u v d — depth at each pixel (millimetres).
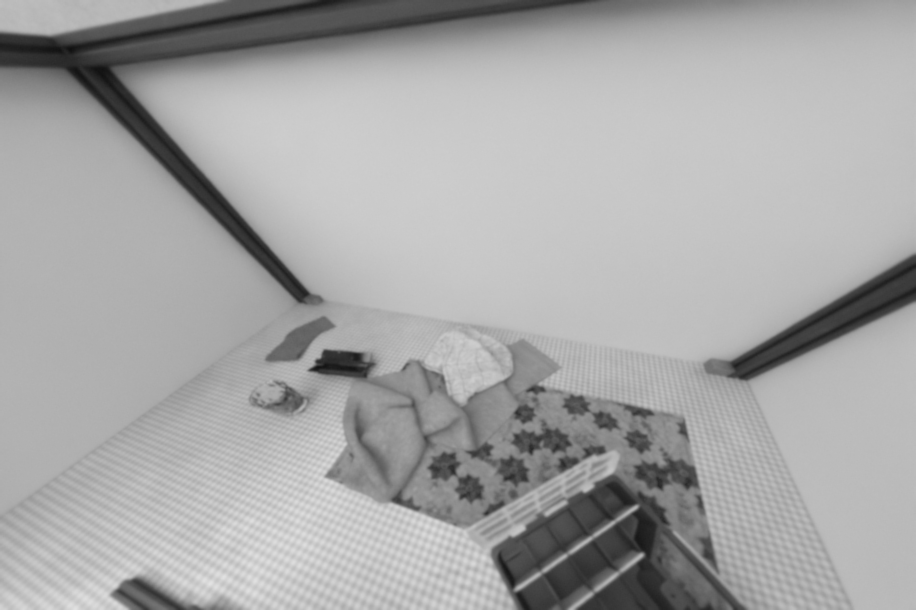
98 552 440
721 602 362
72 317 504
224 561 424
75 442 546
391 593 387
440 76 338
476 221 504
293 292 891
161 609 374
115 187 512
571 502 422
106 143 490
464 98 350
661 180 366
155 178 557
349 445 513
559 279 567
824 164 309
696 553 401
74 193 472
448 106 363
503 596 379
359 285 809
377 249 648
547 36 285
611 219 430
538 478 488
